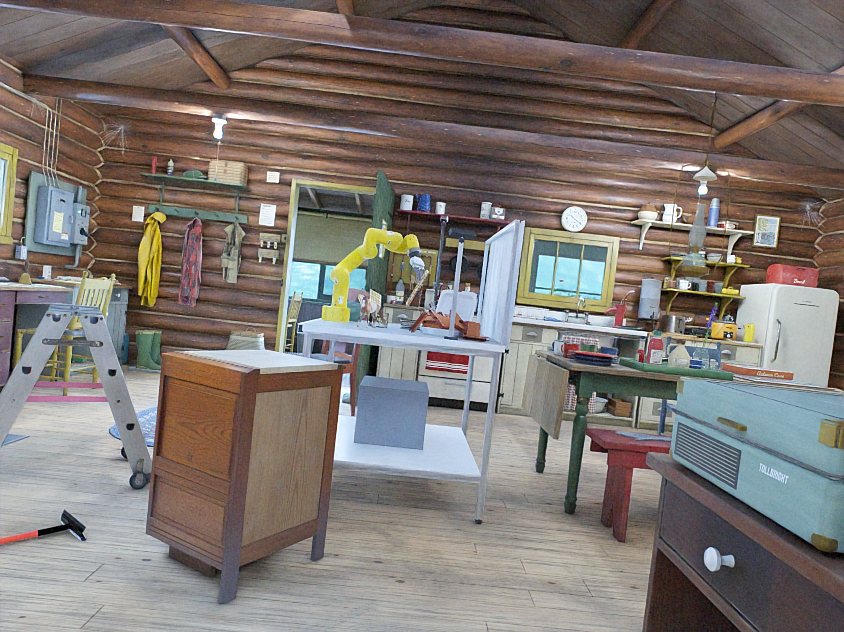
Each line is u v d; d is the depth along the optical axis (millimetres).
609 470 2869
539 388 3331
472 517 2771
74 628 1599
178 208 6038
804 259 6232
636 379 2957
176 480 1918
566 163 6122
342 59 6070
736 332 5865
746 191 6176
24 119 4903
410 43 3177
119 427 2634
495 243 3456
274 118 4864
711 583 898
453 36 3166
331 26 3156
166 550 2104
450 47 3180
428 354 5422
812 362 5563
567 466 3910
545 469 3773
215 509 1828
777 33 4448
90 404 4164
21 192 4917
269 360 1992
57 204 5188
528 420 5418
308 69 6057
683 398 1022
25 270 4751
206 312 6114
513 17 6044
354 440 2994
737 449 842
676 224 5929
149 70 5482
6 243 4733
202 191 6098
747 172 4941
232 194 6103
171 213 6038
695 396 981
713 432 915
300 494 2047
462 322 2913
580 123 6116
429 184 6143
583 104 6136
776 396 889
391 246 3235
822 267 6150
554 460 4033
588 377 2928
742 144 6113
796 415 726
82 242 5658
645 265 6171
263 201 6086
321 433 2105
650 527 2905
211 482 1832
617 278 6174
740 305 6090
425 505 2863
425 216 6080
